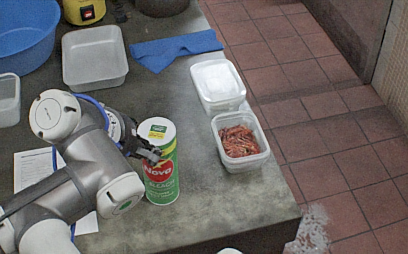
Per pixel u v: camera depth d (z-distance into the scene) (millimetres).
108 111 693
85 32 1309
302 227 1838
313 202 1916
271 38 2627
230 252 460
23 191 535
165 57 1268
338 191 1950
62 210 533
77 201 541
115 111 701
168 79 1232
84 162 560
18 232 500
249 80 2397
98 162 561
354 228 1829
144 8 1401
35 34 1370
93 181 551
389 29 2115
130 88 1211
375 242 1782
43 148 1075
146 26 1386
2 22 1357
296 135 2156
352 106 2280
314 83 2386
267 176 1029
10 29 1378
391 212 1873
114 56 1294
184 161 1057
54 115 567
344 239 1797
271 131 2173
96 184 552
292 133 2164
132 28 1380
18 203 519
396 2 2006
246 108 1163
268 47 2574
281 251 1118
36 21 1369
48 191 530
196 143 1091
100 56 1295
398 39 2062
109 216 570
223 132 1073
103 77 1238
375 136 2151
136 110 1159
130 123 720
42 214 510
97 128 589
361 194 1937
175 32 1365
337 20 2492
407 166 2031
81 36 1313
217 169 1042
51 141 576
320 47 2581
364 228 1827
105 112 638
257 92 2340
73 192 539
